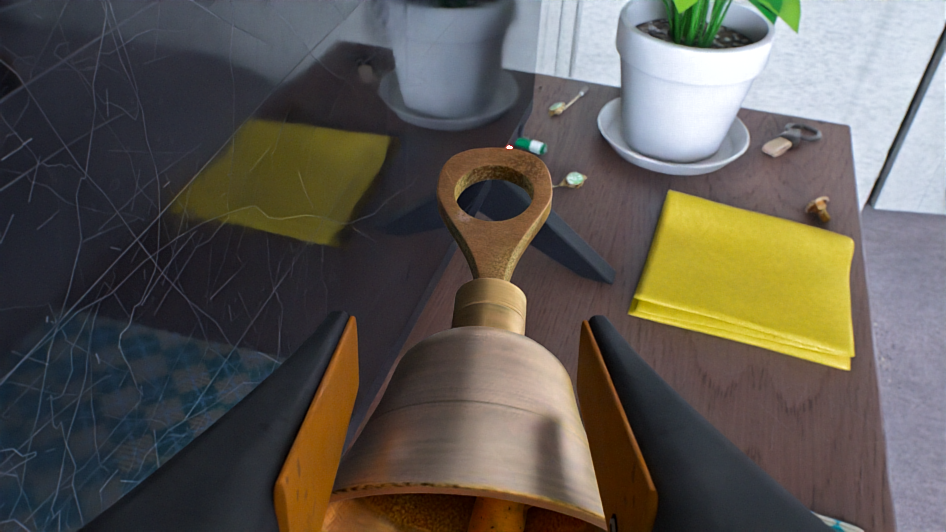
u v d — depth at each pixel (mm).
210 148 205
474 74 437
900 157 2032
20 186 147
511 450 115
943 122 1956
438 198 181
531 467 113
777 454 455
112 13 160
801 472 446
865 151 1922
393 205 354
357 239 321
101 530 69
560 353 513
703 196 661
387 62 309
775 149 708
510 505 145
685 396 487
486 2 428
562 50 1973
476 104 456
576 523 145
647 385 101
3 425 157
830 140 741
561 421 128
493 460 112
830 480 442
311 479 93
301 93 246
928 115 1949
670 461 84
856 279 581
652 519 81
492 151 190
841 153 722
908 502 1435
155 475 79
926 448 1531
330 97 267
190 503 74
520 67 549
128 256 182
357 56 280
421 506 155
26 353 158
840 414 480
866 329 539
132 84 170
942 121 1955
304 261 276
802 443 462
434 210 421
